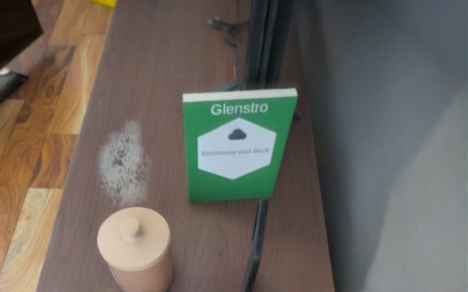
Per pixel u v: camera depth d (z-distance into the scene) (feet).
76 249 1.678
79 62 5.437
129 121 2.074
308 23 3.094
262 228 1.072
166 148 1.977
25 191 4.292
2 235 4.004
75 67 5.382
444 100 1.215
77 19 5.967
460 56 1.142
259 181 1.709
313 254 1.669
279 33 1.446
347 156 2.083
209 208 1.789
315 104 2.791
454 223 1.144
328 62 2.499
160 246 1.302
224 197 1.793
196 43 2.424
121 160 1.935
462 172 1.115
